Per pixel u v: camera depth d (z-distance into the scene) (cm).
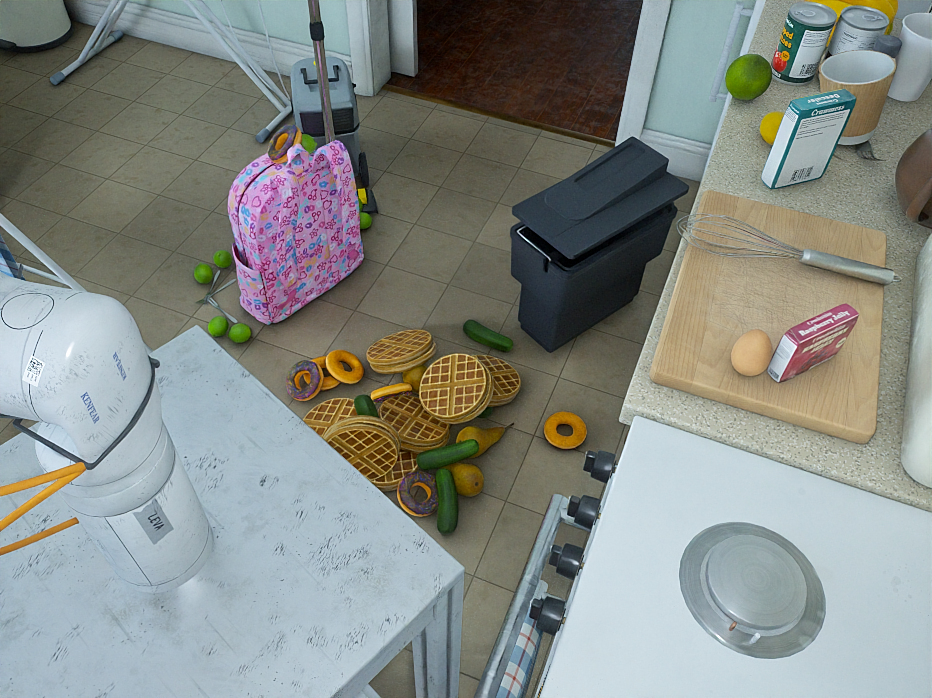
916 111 132.3
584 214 188.4
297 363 204.6
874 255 106.0
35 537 69.9
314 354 214.0
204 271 226.4
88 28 320.9
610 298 217.0
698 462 88.2
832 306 99.7
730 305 99.5
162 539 67.9
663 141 260.6
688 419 90.8
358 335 218.7
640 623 76.4
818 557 81.2
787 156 113.5
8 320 50.8
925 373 88.6
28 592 73.3
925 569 80.6
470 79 303.0
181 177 261.1
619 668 73.6
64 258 235.5
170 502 66.2
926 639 76.0
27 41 304.6
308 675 69.1
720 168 121.1
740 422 90.7
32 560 75.3
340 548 76.8
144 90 293.2
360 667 69.7
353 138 244.3
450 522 178.0
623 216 189.4
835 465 87.2
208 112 285.2
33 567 74.9
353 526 78.4
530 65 310.4
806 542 82.3
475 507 185.4
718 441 90.3
